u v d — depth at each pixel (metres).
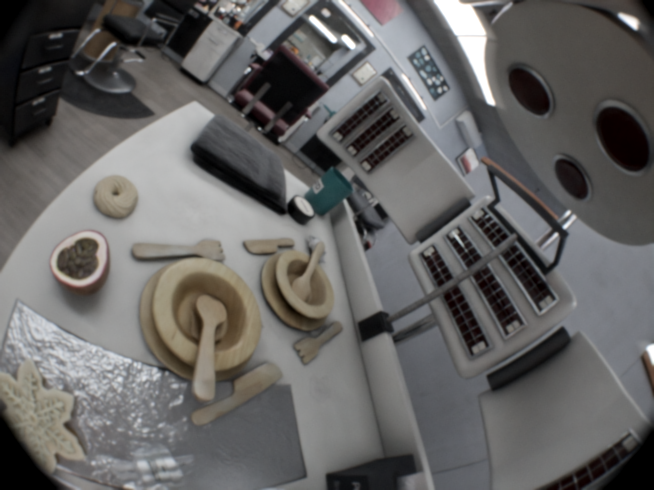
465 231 0.390
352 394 0.273
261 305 0.271
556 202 2.369
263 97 1.297
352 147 0.520
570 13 0.054
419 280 0.425
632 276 0.205
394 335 0.449
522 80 0.193
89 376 0.072
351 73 2.803
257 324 0.208
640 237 0.090
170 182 0.263
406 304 0.758
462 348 0.289
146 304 0.146
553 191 0.289
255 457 0.125
